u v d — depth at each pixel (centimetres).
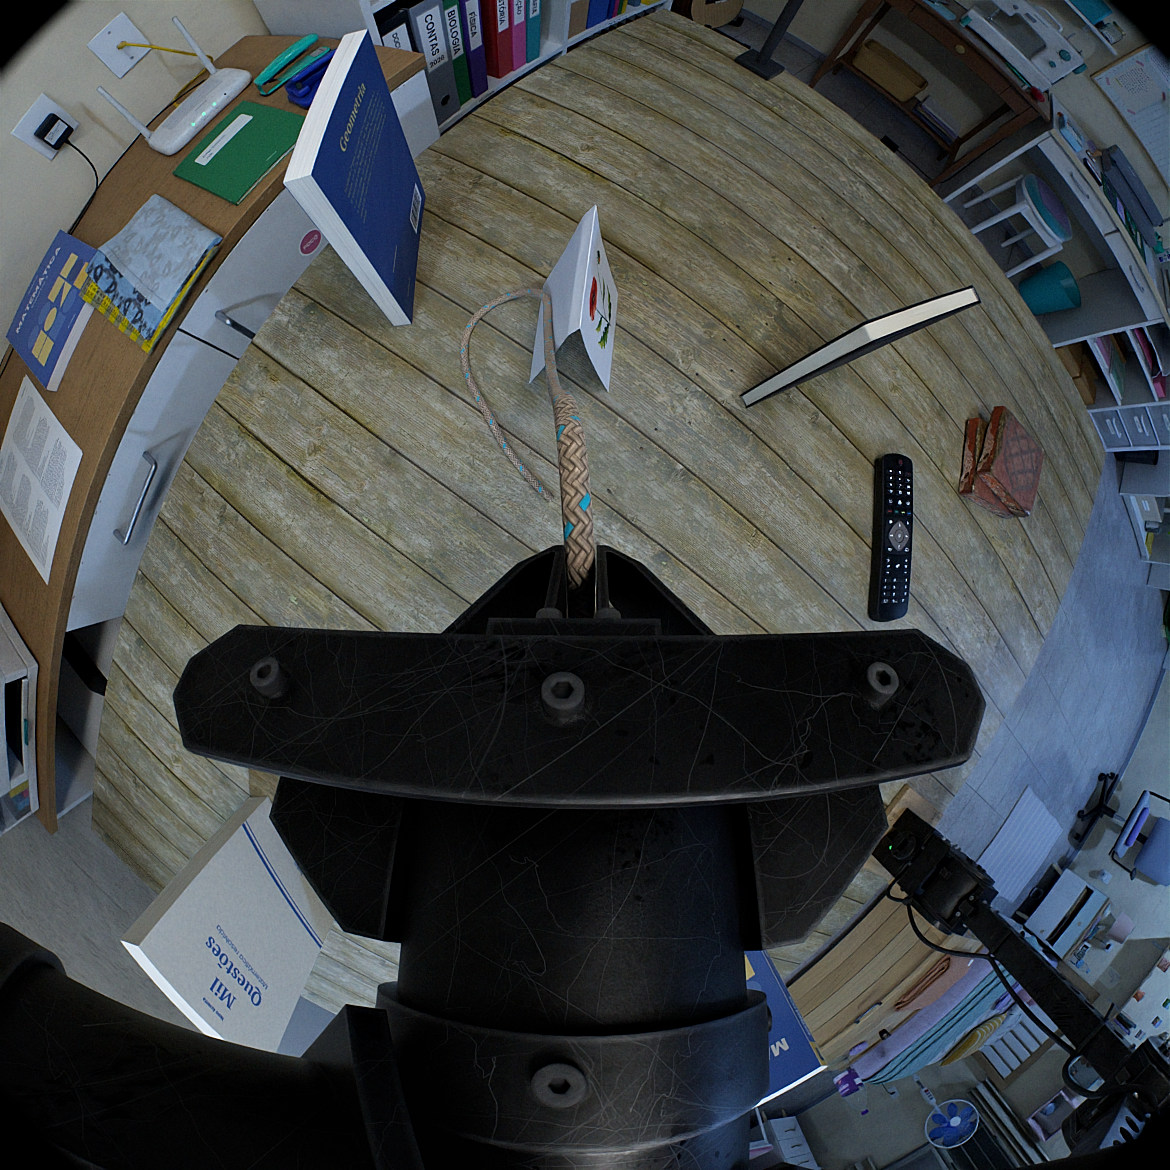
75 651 58.8
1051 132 41.6
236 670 5.1
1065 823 170.2
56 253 25.6
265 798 43.5
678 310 41.7
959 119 84.0
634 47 35.4
